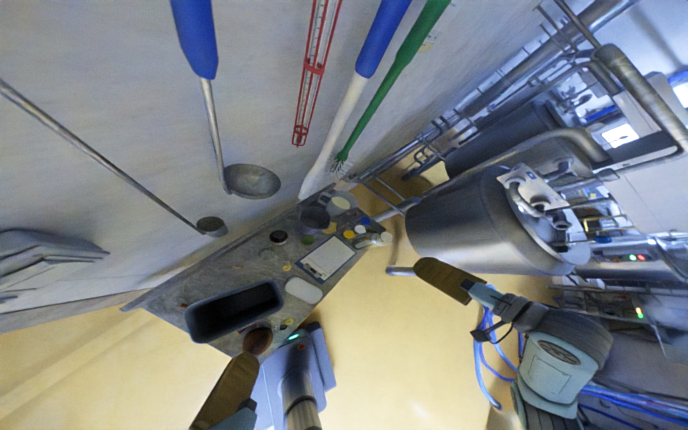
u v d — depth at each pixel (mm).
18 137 129
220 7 140
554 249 772
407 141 1912
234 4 144
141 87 150
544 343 252
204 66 123
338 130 359
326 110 365
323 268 712
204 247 585
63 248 194
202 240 523
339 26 222
